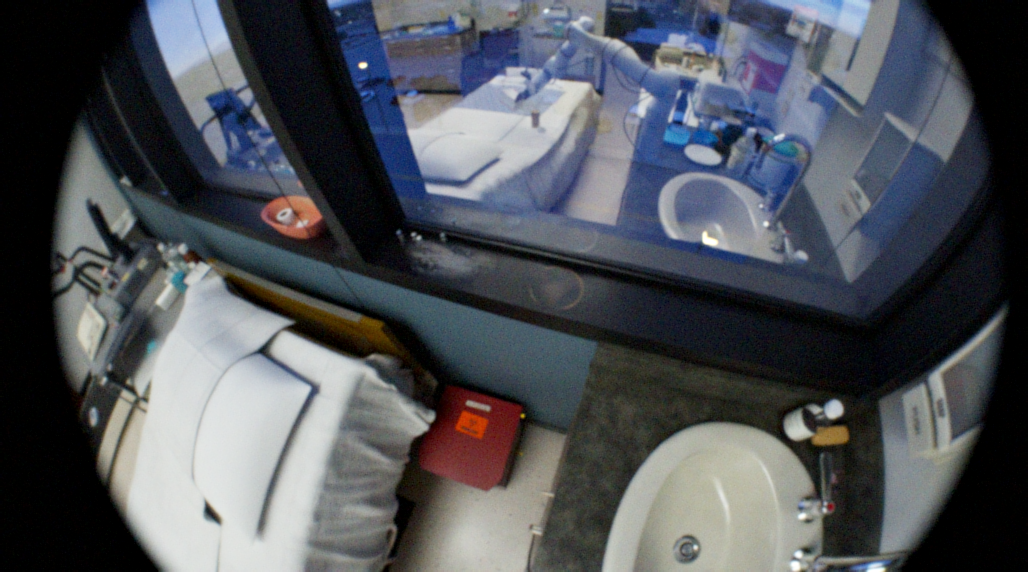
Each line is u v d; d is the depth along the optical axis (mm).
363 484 667
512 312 576
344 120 483
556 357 682
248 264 1071
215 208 839
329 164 481
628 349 538
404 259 634
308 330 1027
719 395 541
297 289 1028
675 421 539
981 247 195
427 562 977
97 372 552
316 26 357
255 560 442
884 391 387
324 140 456
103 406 1017
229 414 499
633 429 536
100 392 1078
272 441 527
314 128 430
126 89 517
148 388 696
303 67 372
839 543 326
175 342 583
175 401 490
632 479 473
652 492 448
